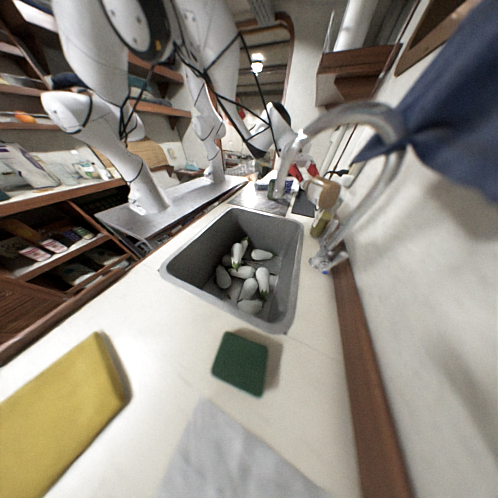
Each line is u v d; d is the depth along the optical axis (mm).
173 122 1638
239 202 710
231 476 146
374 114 156
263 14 861
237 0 875
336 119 171
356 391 184
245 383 182
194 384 199
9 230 761
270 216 612
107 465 149
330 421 178
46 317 241
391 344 170
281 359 225
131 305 284
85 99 337
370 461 142
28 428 160
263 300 566
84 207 1197
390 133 162
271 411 182
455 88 123
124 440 162
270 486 143
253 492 140
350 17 493
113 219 544
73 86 838
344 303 272
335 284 331
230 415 179
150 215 579
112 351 225
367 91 542
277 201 739
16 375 200
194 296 304
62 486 140
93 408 171
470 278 122
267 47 1297
